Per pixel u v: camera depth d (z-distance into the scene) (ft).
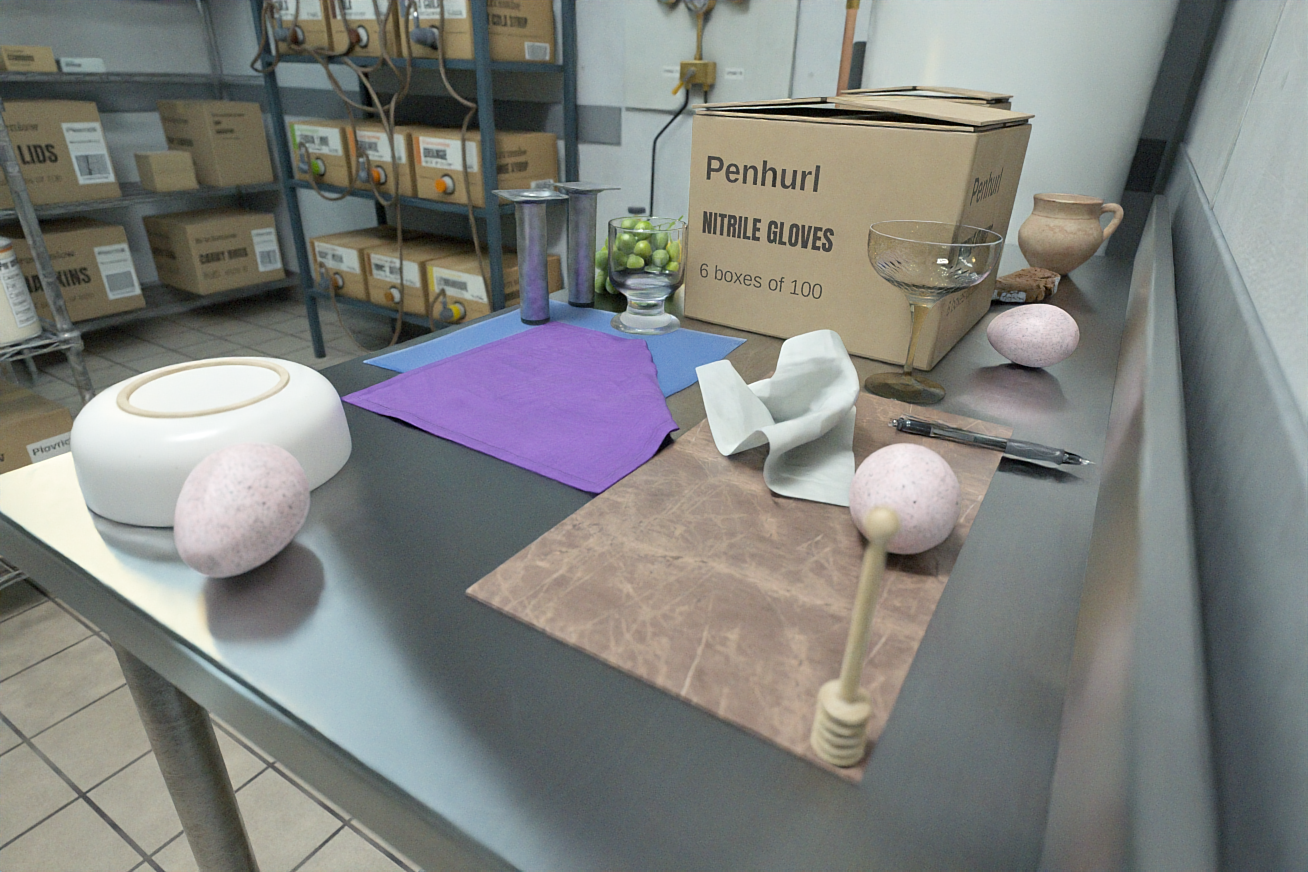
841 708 0.910
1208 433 1.251
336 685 1.042
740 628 1.165
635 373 2.081
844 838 0.856
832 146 2.168
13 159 4.350
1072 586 1.304
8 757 4.281
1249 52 2.689
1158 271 2.111
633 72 7.764
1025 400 2.071
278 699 1.016
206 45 11.037
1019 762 0.960
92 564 1.271
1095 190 4.646
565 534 1.386
